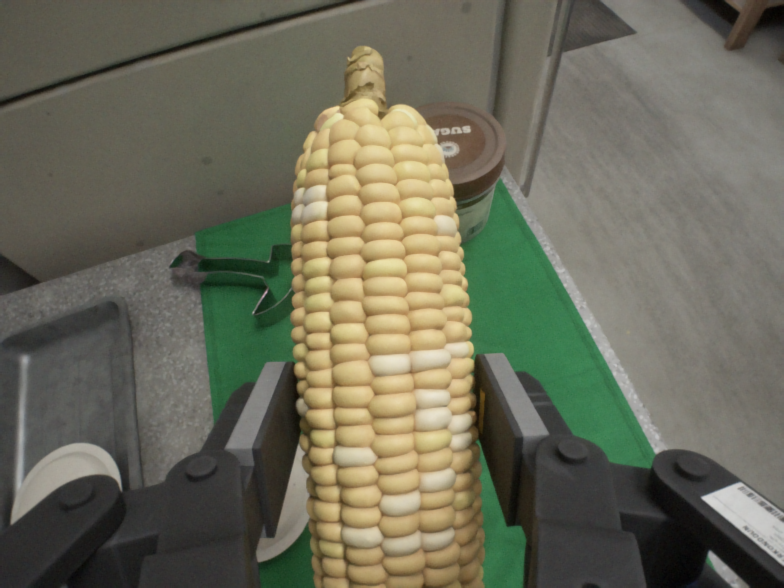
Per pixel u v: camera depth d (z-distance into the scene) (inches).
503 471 3.64
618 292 54.63
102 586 2.67
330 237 4.24
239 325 16.05
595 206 61.28
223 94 15.08
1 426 14.10
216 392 14.89
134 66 13.46
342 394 3.88
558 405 13.75
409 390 3.92
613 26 81.21
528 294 15.71
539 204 62.23
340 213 4.17
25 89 12.88
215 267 17.07
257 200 19.54
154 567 2.04
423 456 3.88
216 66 14.22
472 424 4.45
